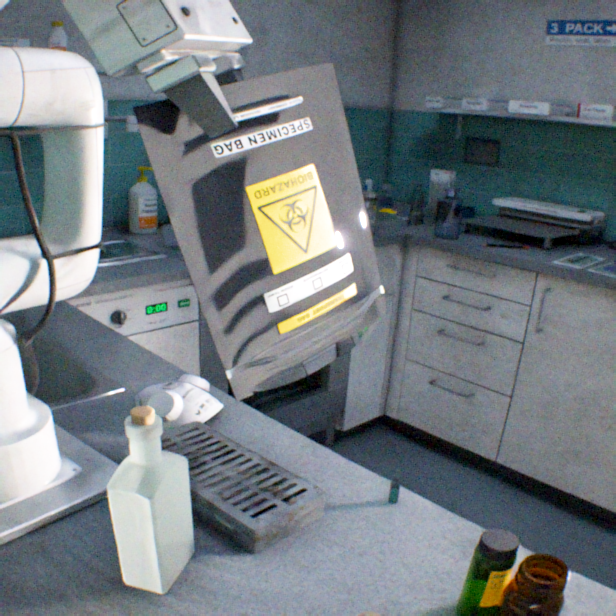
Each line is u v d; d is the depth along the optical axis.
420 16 2.489
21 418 0.577
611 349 1.668
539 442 1.910
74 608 0.450
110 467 0.640
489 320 1.952
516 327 1.885
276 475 0.640
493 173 2.447
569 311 1.741
